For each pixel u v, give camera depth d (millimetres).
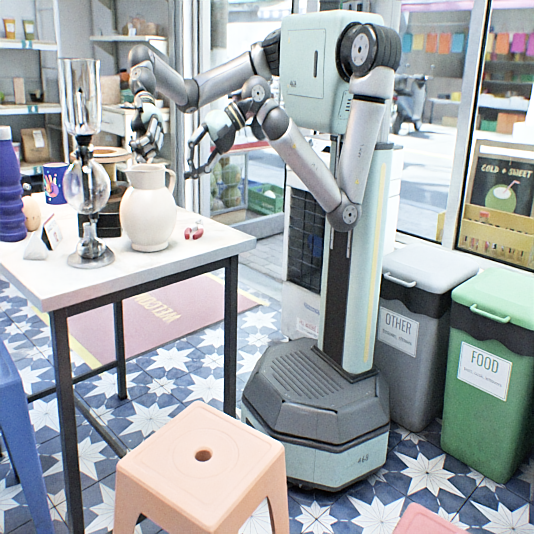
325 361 1856
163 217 1213
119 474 1047
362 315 1698
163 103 3467
